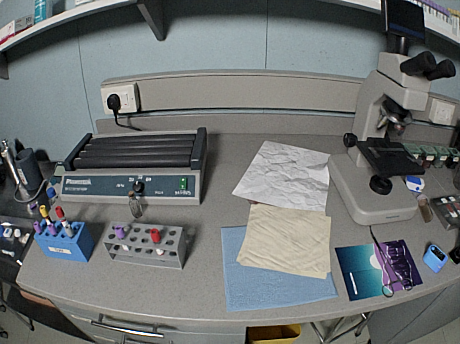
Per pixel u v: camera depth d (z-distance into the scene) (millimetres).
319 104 784
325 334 1094
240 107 791
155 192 586
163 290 423
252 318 385
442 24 494
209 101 776
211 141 839
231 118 847
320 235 525
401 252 474
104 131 855
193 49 728
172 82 737
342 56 737
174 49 724
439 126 868
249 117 846
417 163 501
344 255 483
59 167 813
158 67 755
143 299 404
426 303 624
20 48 629
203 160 674
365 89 563
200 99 772
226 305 404
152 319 388
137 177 596
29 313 778
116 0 441
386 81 467
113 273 441
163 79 729
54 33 633
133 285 425
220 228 548
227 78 736
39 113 805
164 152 648
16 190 795
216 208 596
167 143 678
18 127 827
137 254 449
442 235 498
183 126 859
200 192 603
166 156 624
